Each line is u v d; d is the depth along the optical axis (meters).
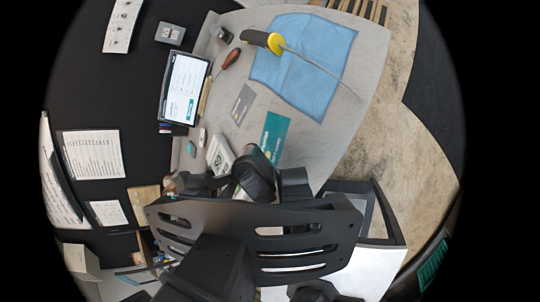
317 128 0.189
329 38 0.155
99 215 0.396
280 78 0.229
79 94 0.156
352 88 0.144
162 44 0.357
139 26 0.244
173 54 0.334
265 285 0.061
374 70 0.115
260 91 0.267
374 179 0.632
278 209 0.051
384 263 0.133
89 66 0.153
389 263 0.122
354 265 0.193
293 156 0.220
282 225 0.052
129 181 0.536
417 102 0.367
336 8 0.589
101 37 0.140
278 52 0.202
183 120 0.447
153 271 0.696
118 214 0.532
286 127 0.227
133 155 0.501
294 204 0.068
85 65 0.133
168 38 0.333
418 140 0.390
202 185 0.103
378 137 0.651
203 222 0.060
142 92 0.405
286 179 0.089
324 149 0.181
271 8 0.231
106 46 0.170
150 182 0.655
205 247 0.051
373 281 0.138
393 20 0.331
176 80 0.378
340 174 0.872
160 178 0.698
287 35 0.210
